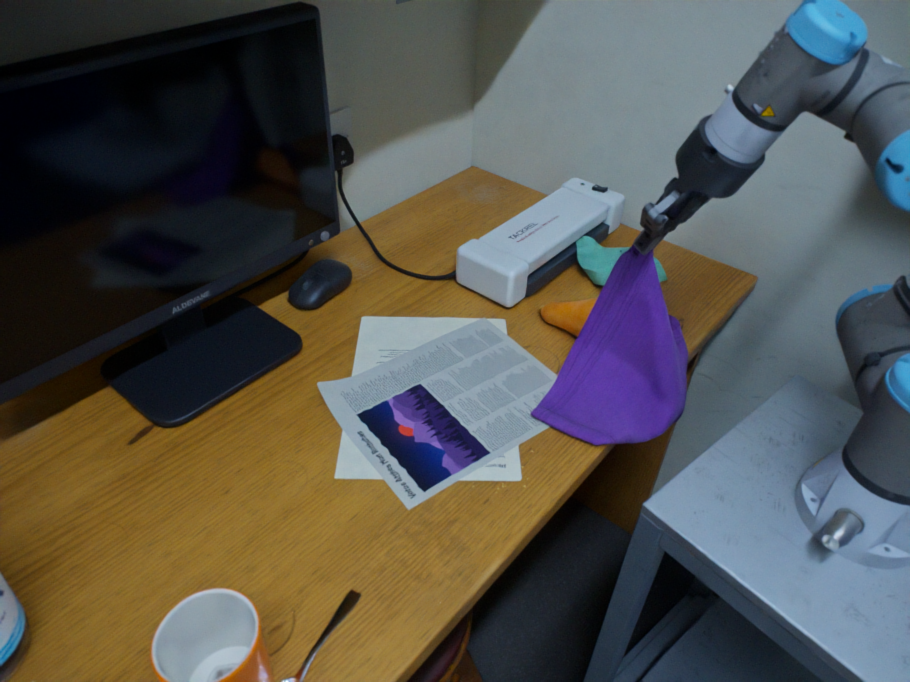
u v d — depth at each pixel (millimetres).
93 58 629
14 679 578
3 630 548
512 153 1309
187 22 814
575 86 1152
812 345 1097
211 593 542
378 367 893
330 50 994
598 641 946
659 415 845
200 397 823
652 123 1093
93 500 720
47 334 707
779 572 686
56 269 684
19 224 639
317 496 731
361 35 1027
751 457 803
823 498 718
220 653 592
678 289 1053
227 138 770
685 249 1145
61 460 760
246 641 588
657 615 1420
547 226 1058
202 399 820
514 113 1261
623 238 1168
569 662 1339
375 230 1166
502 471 763
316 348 921
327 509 719
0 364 683
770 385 1183
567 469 769
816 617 650
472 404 843
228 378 850
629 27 1043
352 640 610
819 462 744
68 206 666
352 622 623
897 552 683
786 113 606
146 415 801
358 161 1138
